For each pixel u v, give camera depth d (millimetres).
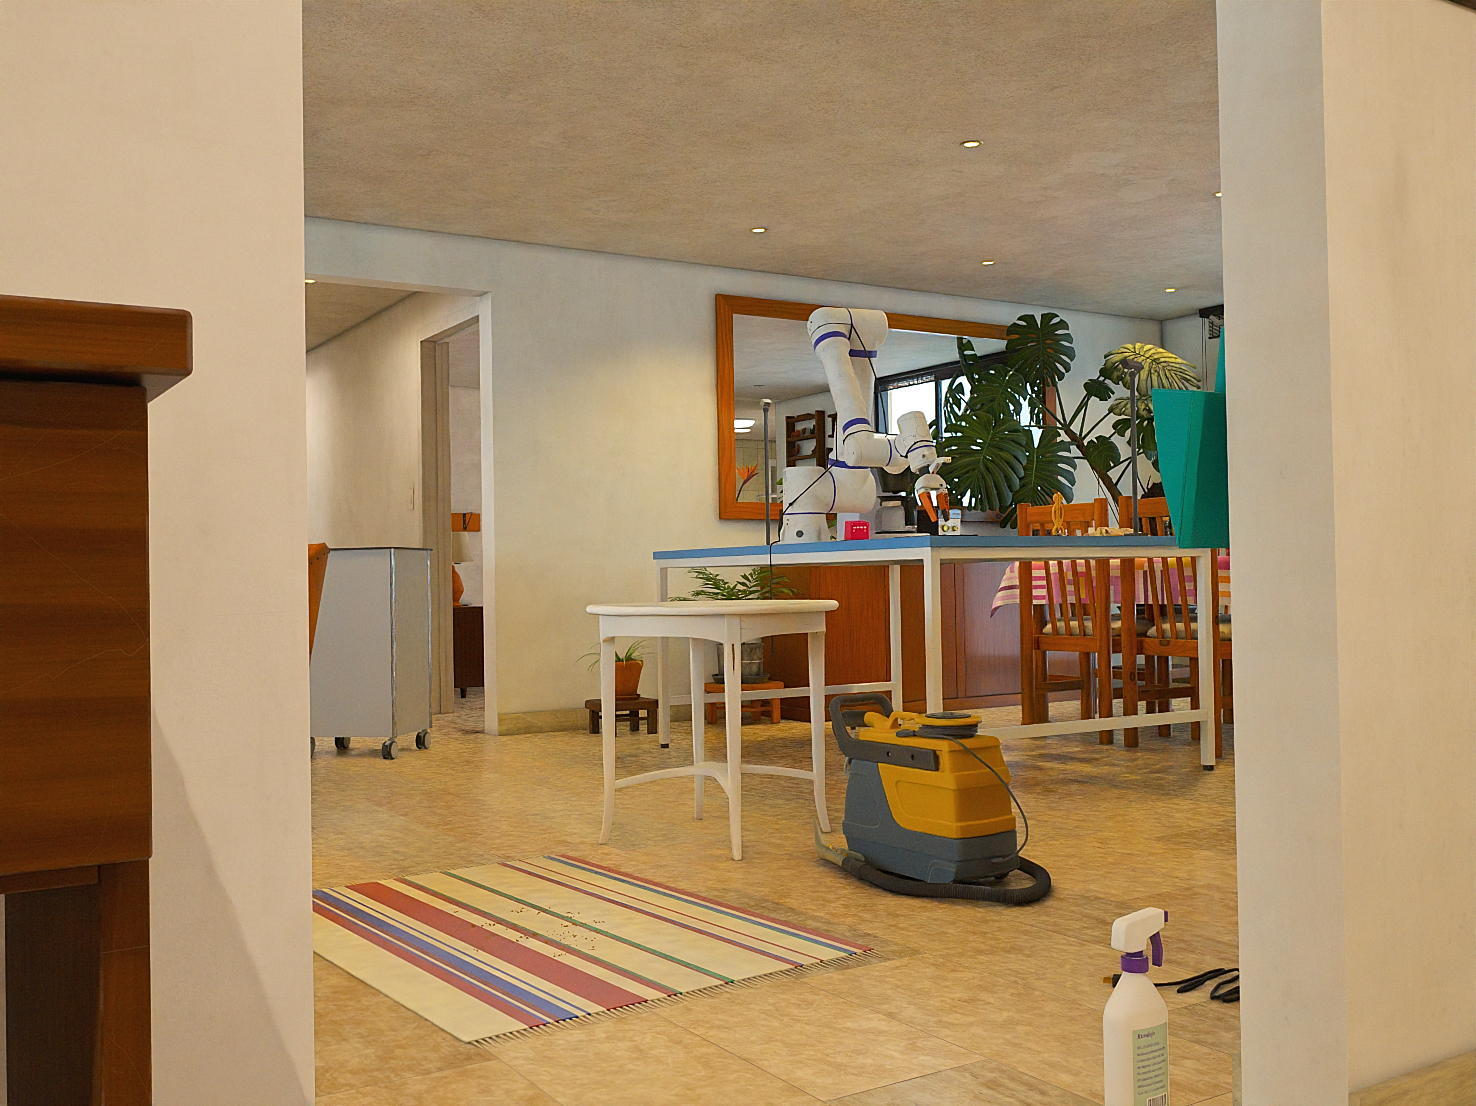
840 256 7077
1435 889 1732
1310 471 1668
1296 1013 1689
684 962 2590
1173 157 5480
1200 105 4873
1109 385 8051
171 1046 946
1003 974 2492
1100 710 5796
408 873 3456
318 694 5789
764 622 3593
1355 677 1656
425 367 7703
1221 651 5342
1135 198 6073
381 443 8303
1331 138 1656
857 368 5059
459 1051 2132
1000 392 7962
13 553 488
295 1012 990
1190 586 5659
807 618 3692
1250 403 1740
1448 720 1756
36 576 492
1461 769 1769
